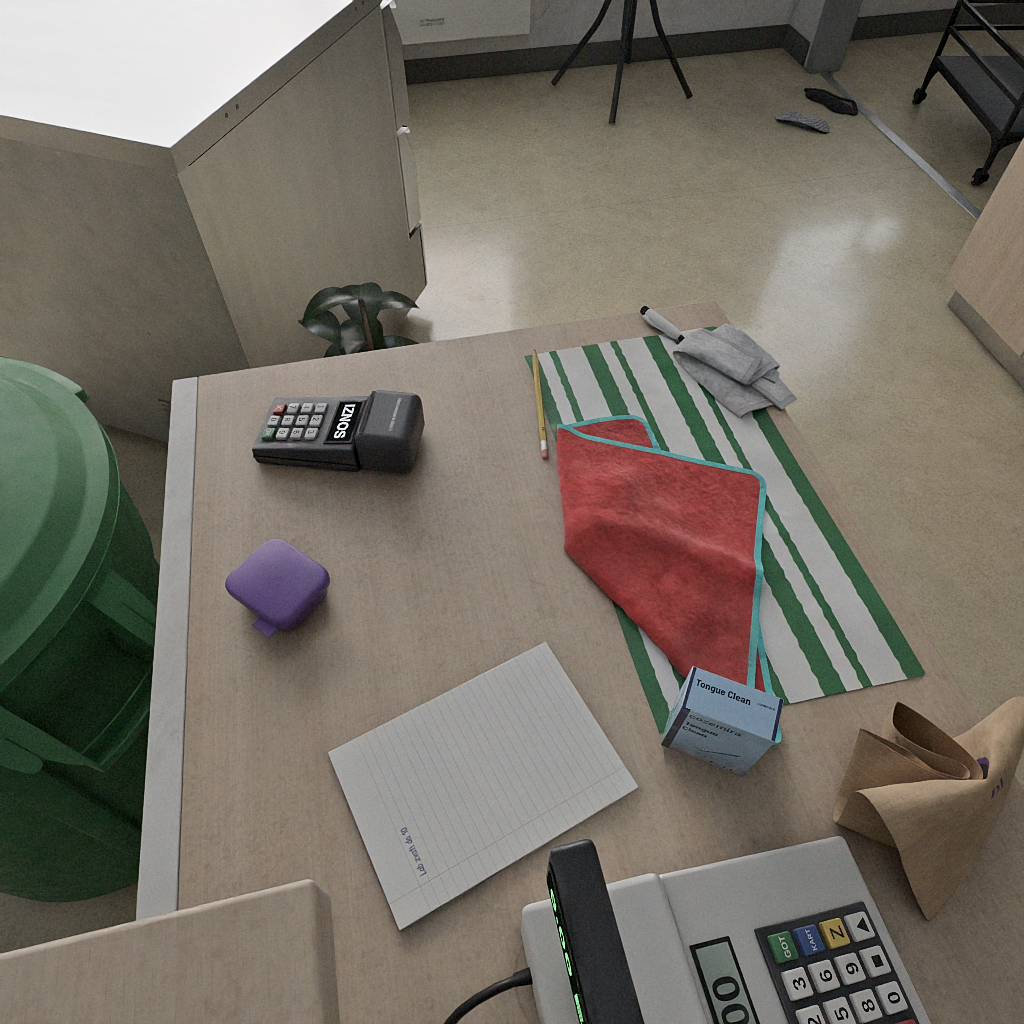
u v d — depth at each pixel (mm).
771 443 822
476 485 786
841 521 759
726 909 495
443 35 2813
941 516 1698
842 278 2237
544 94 2961
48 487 796
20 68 1207
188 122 1099
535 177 2581
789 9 3122
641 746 618
